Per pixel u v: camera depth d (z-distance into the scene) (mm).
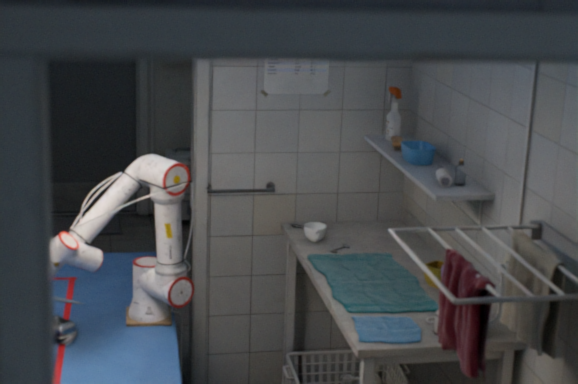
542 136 3359
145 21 1238
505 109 3652
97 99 7437
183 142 7577
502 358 3543
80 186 7590
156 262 3759
